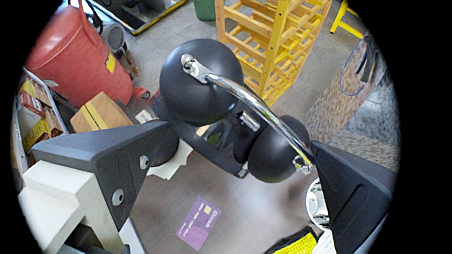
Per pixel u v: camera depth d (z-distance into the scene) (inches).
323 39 52.13
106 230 2.07
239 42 26.61
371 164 2.33
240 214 12.63
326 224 9.58
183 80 2.96
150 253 12.40
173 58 3.10
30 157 32.46
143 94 49.11
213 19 60.06
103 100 25.39
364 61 19.64
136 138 2.62
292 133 2.33
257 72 26.60
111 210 2.15
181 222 12.94
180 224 12.90
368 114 25.73
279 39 19.52
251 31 27.77
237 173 4.56
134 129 3.02
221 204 13.04
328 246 10.79
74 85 31.69
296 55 30.95
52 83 29.58
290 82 44.89
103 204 1.98
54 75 27.91
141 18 128.56
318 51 50.59
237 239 12.07
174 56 3.10
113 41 55.02
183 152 9.90
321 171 3.02
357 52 22.69
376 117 25.34
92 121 23.88
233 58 3.05
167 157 9.24
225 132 4.00
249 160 3.89
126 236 12.64
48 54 24.17
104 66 34.61
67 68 28.23
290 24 21.62
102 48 33.56
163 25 63.44
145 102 51.58
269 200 12.71
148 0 122.84
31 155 30.94
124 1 139.73
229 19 60.08
